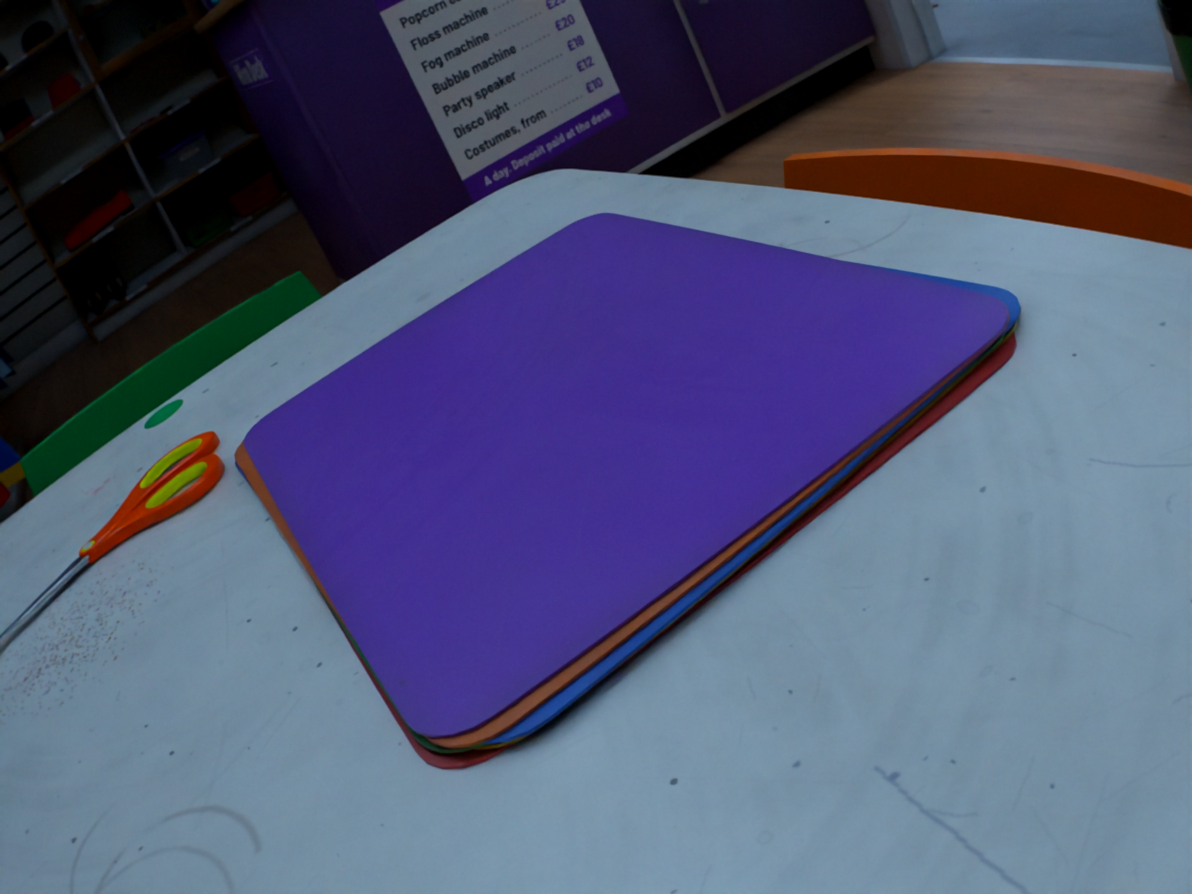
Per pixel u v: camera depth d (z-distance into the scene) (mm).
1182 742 182
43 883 280
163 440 591
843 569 272
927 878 185
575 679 268
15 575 520
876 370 328
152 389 798
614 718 259
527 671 274
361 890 239
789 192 512
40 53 3771
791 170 577
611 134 2382
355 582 347
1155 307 308
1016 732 205
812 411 324
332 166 2073
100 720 353
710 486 312
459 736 264
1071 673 211
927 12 2642
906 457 300
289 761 293
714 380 365
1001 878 178
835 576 271
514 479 362
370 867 245
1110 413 277
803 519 294
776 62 2539
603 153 2385
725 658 262
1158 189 387
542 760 256
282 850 261
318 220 2486
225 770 300
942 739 213
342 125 2059
